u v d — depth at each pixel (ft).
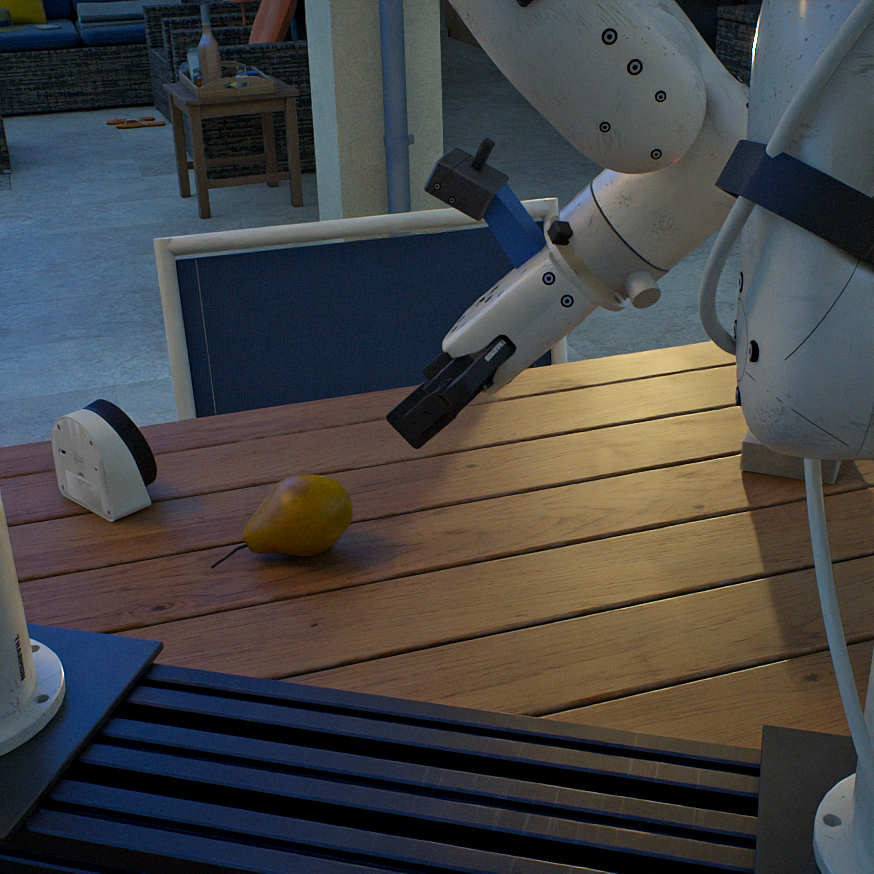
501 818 2.119
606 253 2.509
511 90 23.800
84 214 16.158
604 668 2.724
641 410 3.974
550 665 2.740
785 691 2.634
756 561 3.116
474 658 2.771
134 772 2.265
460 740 2.309
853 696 1.706
